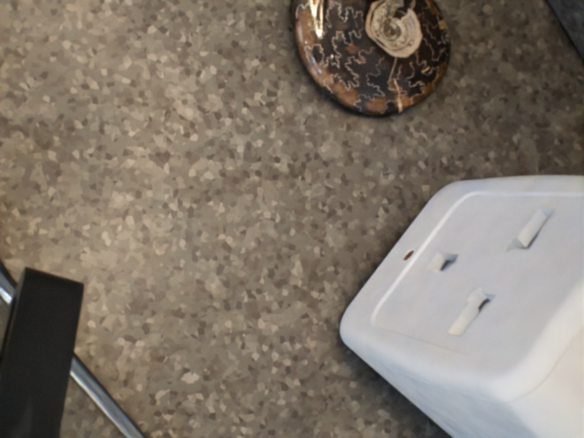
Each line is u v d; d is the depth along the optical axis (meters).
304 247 0.228
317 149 0.230
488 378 0.160
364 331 0.206
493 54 0.242
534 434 0.161
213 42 0.226
